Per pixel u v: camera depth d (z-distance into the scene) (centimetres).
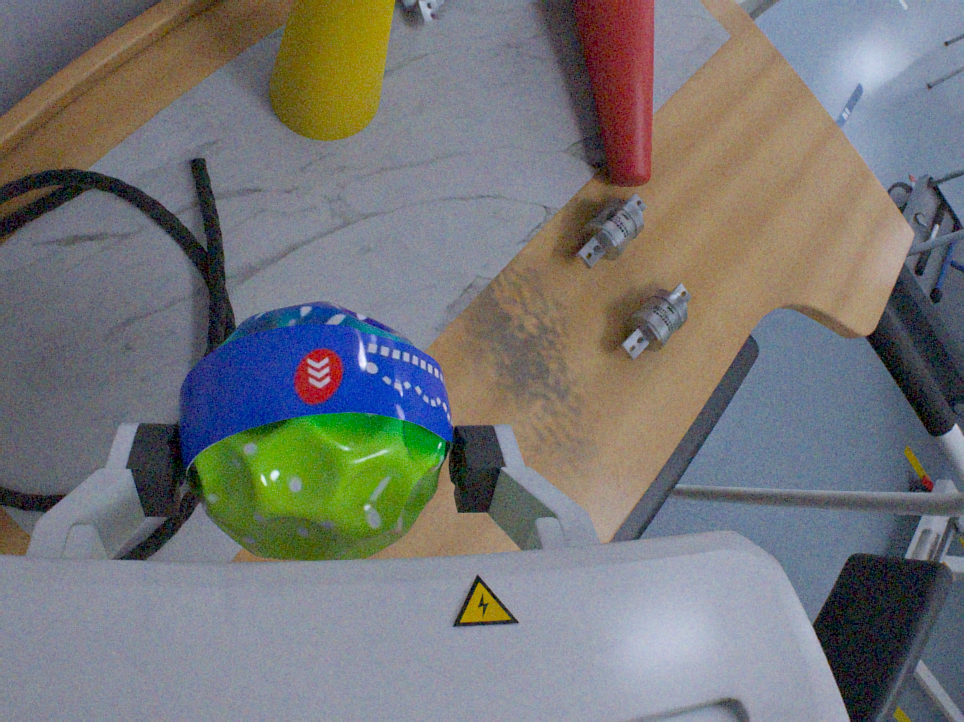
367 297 34.0
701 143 44.8
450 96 37.7
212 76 32.5
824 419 180.0
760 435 169.2
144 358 29.4
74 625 8.6
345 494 13.1
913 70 240.0
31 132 28.2
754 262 44.9
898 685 55.7
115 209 29.7
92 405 28.1
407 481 13.8
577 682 9.7
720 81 46.9
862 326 48.7
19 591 8.7
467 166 37.4
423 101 37.0
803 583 168.3
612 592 11.4
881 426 190.3
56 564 9.4
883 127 219.5
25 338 27.2
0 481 25.8
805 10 213.8
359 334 13.7
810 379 179.9
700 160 44.5
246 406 12.4
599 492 37.4
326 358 13.0
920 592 61.1
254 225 32.3
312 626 9.7
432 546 33.3
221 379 12.8
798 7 212.3
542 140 39.6
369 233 34.6
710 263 43.2
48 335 27.7
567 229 39.3
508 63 39.6
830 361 184.6
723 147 45.7
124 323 29.2
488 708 9.1
